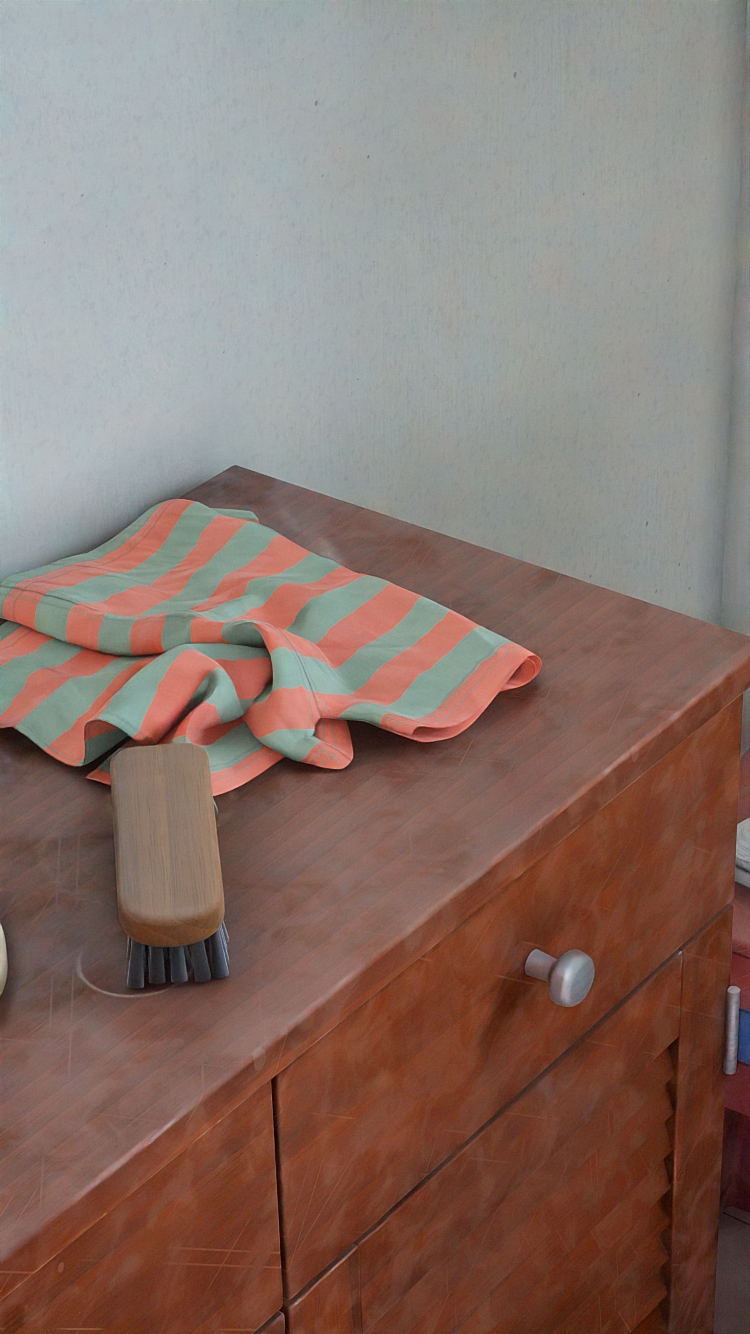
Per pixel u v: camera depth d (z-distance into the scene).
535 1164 1.564
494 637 1.550
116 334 1.677
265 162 1.740
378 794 1.464
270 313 1.789
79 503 1.695
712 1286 1.814
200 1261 1.318
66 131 1.591
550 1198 1.609
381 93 1.813
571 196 2.028
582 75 1.993
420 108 1.851
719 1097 1.735
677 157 2.129
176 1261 1.301
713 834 1.619
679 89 2.102
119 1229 1.257
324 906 1.383
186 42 1.650
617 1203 1.668
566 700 1.537
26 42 1.546
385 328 1.893
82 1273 1.244
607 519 2.205
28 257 1.597
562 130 1.993
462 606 1.625
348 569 1.640
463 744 1.502
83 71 1.588
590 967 1.476
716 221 2.204
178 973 1.327
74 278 1.633
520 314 2.020
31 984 1.336
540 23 1.932
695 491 2.306
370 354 1.888
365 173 1.825
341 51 1.768
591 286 2.085
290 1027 1.306
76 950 1.357
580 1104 1.586
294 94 1.743
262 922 1.373
